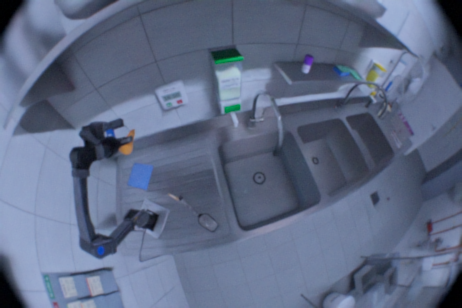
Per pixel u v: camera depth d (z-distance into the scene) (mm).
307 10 352
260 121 856
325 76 550
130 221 460
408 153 1730
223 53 441
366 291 676
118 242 364
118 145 434
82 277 255
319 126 981
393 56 513
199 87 624
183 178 771
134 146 814
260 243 1358
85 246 233
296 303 978
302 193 889
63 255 234
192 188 746
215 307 1016
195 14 335
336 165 1066
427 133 1022
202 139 872
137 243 603
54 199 303
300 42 498
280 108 885
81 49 252
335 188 979
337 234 1315
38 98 165
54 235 236
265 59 565
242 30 426
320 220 1419
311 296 995
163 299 738
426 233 553
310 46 519
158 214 664
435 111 715
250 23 404
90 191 565
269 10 359
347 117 974
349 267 1084
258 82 681
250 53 526
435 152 1136
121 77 439
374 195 1464
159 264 977
